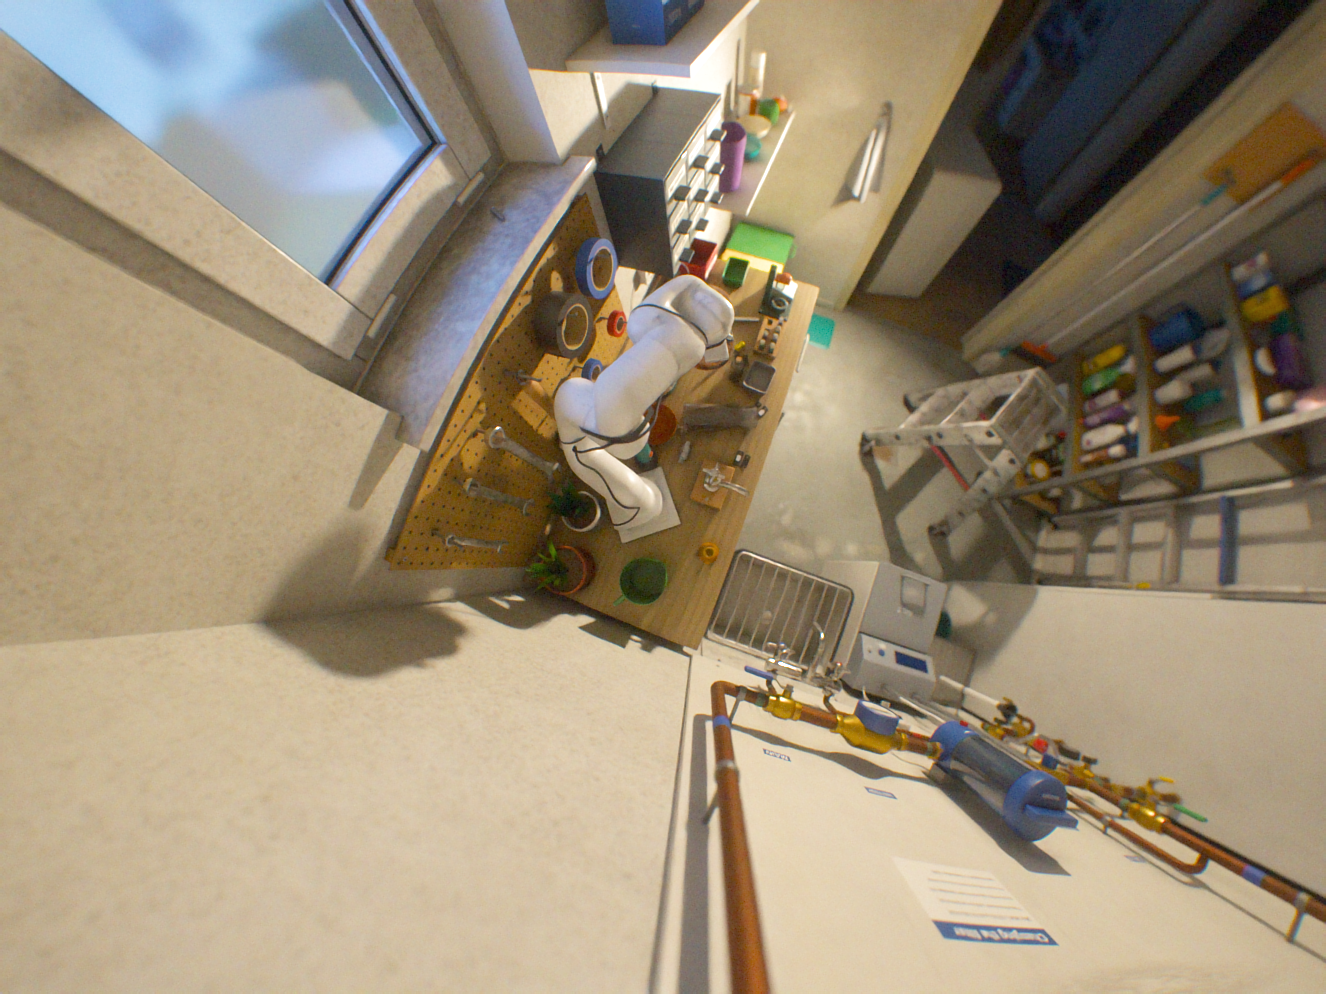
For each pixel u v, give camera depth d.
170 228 0.161
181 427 0.182
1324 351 0.460
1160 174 0.647
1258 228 0.515
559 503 0.831
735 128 0.808
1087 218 1.708
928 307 1.990
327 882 0.121
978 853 0.303
